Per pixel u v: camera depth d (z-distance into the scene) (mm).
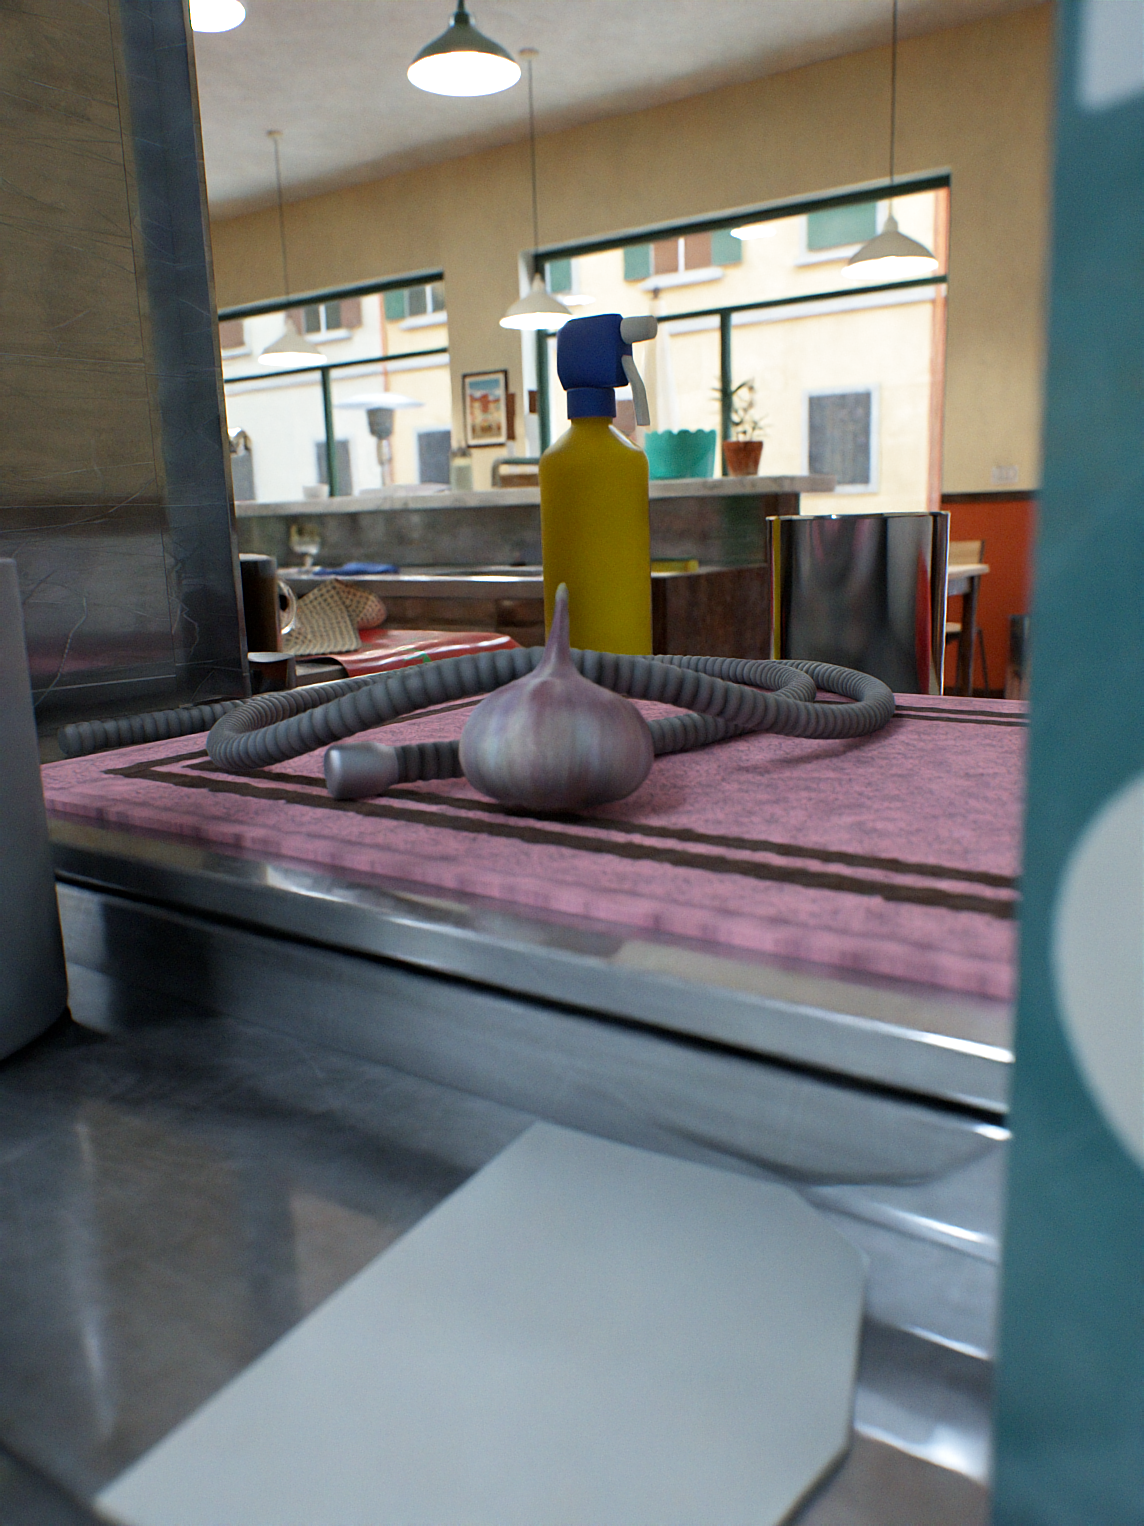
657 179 6530
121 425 575
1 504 530
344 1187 249
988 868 294
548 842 331
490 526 3258
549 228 6982
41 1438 183
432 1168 256
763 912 268
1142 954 121
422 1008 297
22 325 531
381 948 290
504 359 7339
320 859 333
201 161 589
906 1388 187
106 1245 232
